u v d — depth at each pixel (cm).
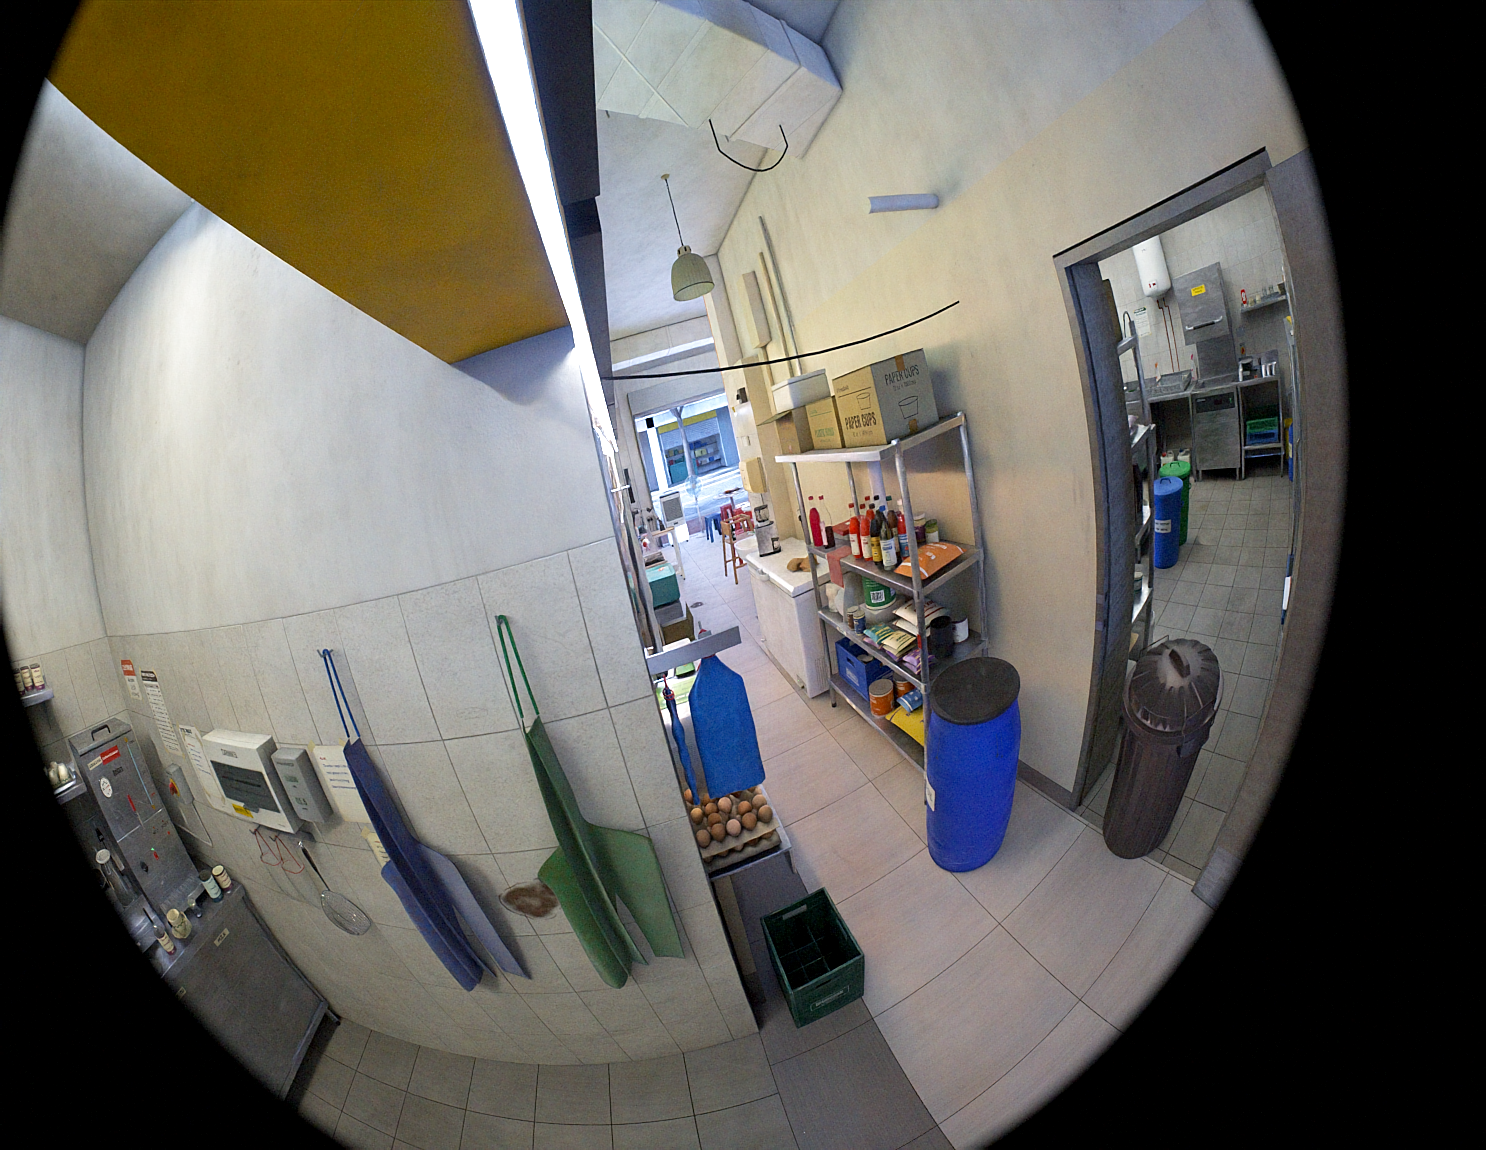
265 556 72.2
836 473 310.7
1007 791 101.8
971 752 108.5
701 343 748.0
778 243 322.2
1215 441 164.9
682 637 386.2
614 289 492.9
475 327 68.6
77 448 50.2
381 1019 55.3
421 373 80.3
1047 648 123.4
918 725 177.4
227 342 73.5
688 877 78.2
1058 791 102.4
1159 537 169.6
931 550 169.4
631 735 79.8
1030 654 133.8
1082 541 105.9
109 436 60.6
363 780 64.3
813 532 265.0
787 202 290.2
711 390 1030.6
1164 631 122.8
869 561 209.7
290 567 73.2
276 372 75.6
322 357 77.5
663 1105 46.7
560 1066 63.6
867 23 152.3
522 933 71.6
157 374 67.9
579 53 33.0
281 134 18.8
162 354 68.6
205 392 71.5
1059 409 113.2
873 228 204.7
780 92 185.3
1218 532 125.5
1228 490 139.1
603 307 106.9
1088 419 99.7
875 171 188.8
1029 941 52.6
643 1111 44.2
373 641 74.6
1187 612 113.0
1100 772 92.6
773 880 149.8
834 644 290.4
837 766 212.2
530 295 64.7
